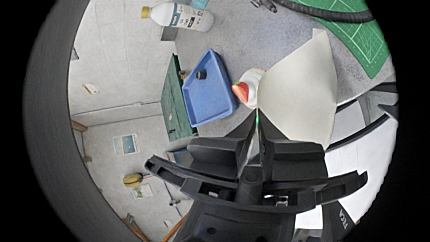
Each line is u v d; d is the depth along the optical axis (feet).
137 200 3.866
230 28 0.711
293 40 0.383
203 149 0.180
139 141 5.334
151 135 5.813
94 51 1.124
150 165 0.271
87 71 1.368
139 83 2.831
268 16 0.442
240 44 0.676
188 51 1.381
